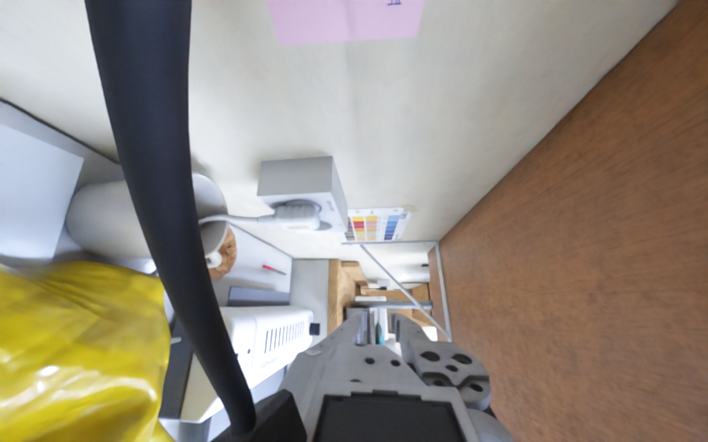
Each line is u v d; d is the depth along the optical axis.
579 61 0.130
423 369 0.067
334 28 0.115
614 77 0.132
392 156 0.216
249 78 0.141
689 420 0.105
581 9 0.107
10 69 0.137
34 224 0.162
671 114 0.107
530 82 0.143
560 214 0.173
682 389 0.107
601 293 0.144
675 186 0.107
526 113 0.166
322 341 0.105
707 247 0.097
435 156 0.215
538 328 0.201
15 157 0.154
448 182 0.261
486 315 0.296
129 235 0.175
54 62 0.133
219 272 0.323
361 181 0.260
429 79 0.141
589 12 0.108
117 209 0.173
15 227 0.153
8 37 0.120
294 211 0.216
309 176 0.211
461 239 0.371
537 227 0.198
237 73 0.138
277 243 0.537
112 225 0.174
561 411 0.179
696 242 0.101
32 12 0.110
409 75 0.139
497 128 0.180
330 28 0.115
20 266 0.155
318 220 0.230
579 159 0.156
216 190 0.232
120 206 0.173
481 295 0.308
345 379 0.063
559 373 0.180
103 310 0.163
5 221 0.149
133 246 0.181
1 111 0.153
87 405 0.144
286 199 0.217
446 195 0.293
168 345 0.210
